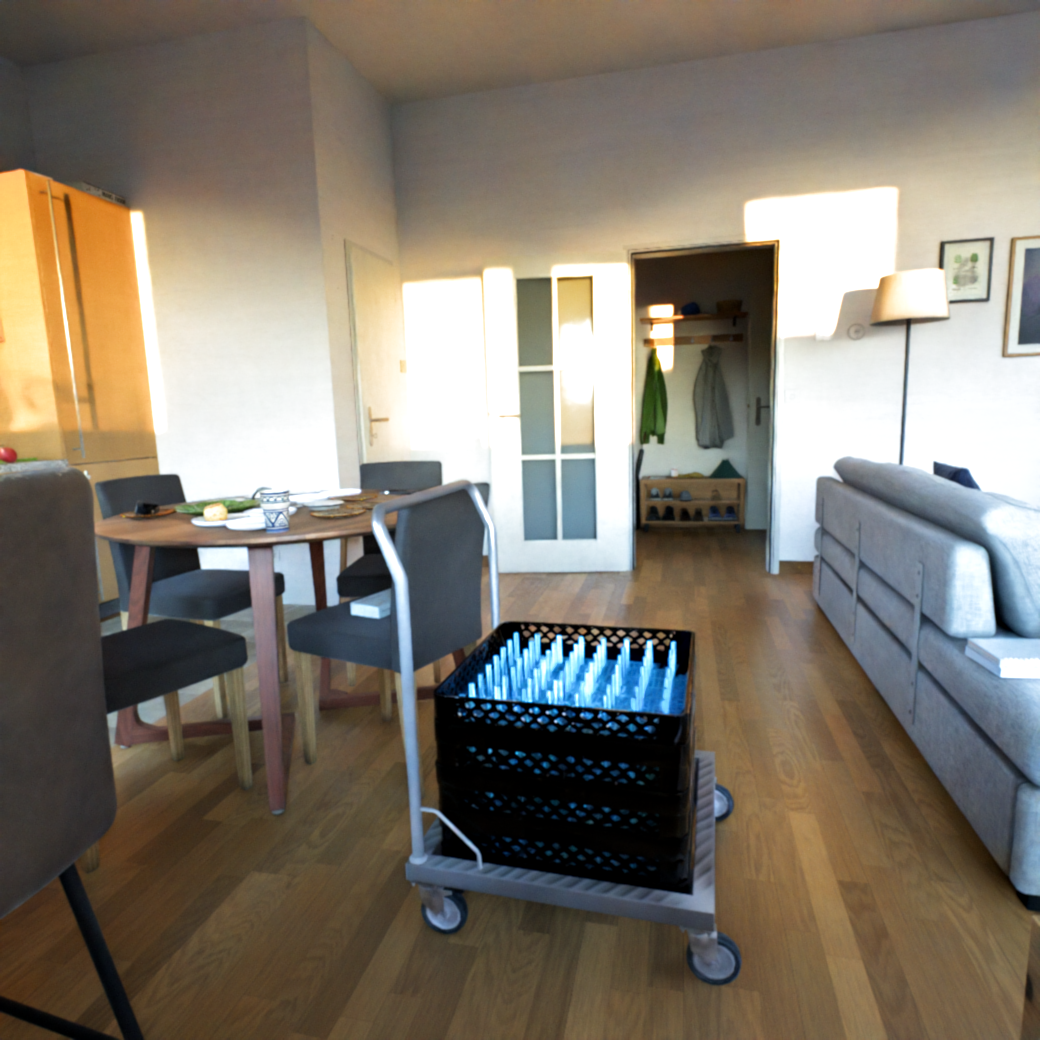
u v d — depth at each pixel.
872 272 3.950
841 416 4.107
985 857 1.596
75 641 0.718
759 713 2.377
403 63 3.917
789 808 1.814
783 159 3.963
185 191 3.721
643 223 4.192
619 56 3.916
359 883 1.575
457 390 4.629
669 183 4.123
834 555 3.114
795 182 3.968
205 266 3.764
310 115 3.496
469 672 1.563
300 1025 1.211
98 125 3.779
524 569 4.550
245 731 1.972
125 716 2.250
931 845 1.645
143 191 3.779
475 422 4.636
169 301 3.849
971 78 3.696
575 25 3.586
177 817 1.863
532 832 1.351
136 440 3.863
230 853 1.700
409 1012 1.231
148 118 3.704
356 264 3.913
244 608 2.515
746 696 2.519
